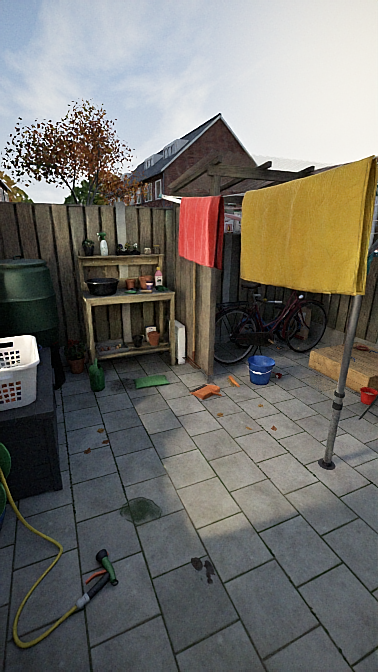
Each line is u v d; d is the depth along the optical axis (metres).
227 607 1.382
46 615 1.348
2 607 1.374
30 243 3.220
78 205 3.290
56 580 1.482
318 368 3.660
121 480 2.072
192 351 3.508
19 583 1.468
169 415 2.790
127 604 1.390
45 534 1.702
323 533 1.724
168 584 1.469
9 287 2.713
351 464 2.230
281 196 1.059
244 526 1.759
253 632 1.298
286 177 3.018
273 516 1.822
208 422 2.695
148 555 1.599
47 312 2.945
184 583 1.474
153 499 1.927
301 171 3.123
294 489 2.012
